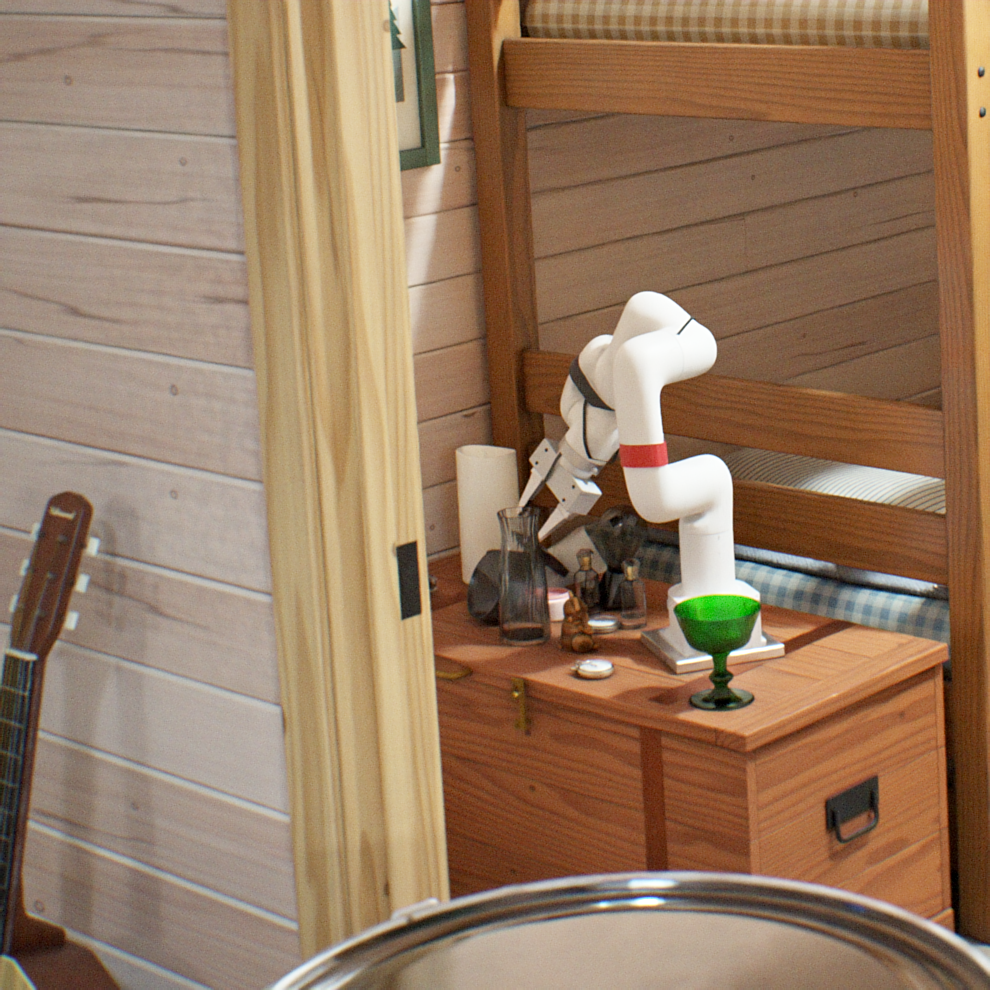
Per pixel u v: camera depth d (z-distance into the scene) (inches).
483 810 153.94
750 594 150.56
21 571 108.41
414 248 172.92
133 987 114.83
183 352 105.14
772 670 148.08
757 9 160.80
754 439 163.07
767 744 140.09
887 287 213.12
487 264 176.02
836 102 154.49
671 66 162.97
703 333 149.55
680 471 148.14
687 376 148.92
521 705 148.85
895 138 212.56
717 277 196.72
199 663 107.70
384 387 101.93
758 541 164.17
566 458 155.67
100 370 109.28
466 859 155.69
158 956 113.11
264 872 106.87
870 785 147.22
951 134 148.17
